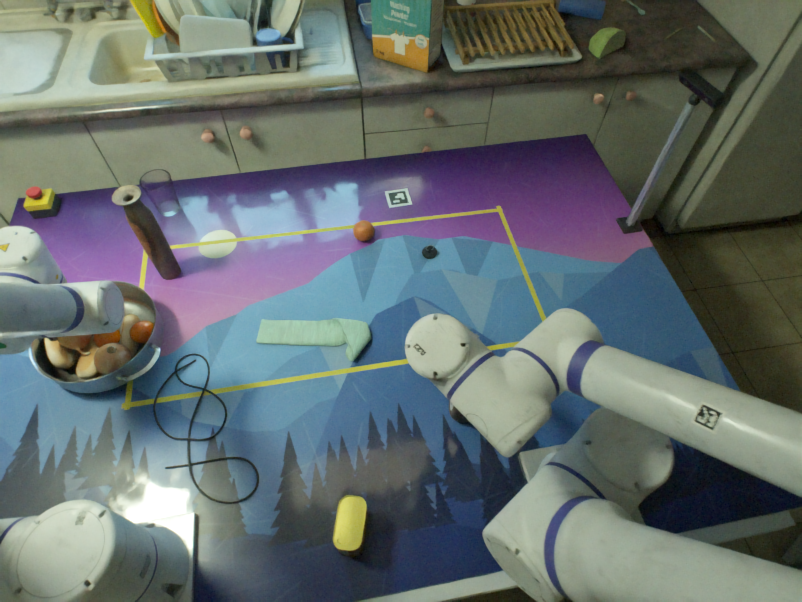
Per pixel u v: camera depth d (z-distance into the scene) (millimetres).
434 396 1286
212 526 1109
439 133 1898
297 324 1386
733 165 2123
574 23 1927
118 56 1879
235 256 1530
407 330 1393
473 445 1217
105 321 966
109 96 1605
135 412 1252
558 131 1980
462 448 1212
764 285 2385
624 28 1911
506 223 1619
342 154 1904
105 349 1223
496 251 1554
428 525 1116
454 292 1466
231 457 1188
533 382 760
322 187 1699
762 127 1977
